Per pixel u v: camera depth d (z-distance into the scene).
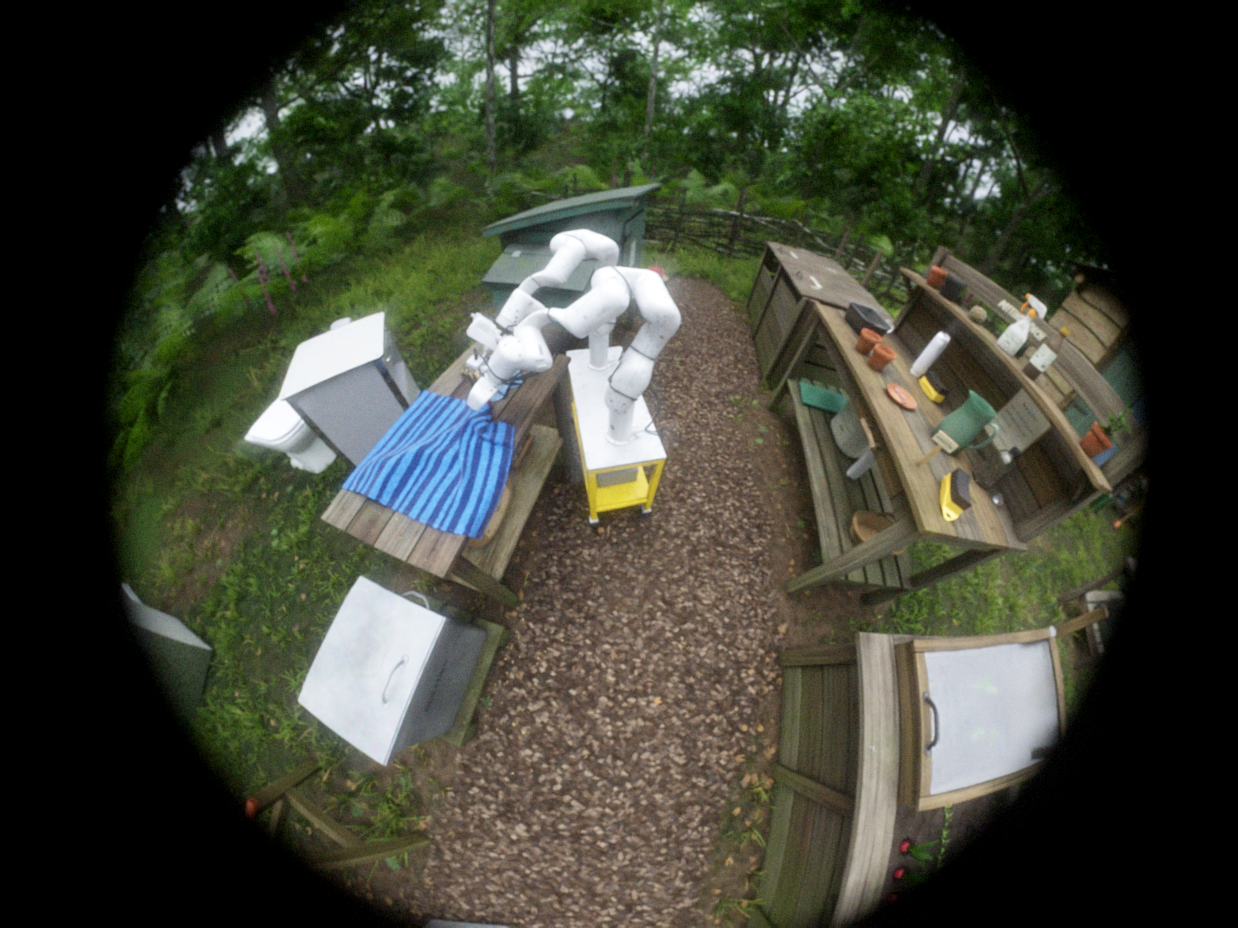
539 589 1.261
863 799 0.398
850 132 3.185
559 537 1.428
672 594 1.288
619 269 0.675
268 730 0.628
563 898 0.496
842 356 1.254
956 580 1.312
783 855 0.533
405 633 0.653
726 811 0.735
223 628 0.800
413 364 2.249
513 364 0.690
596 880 0.557
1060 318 1.203
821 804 0.537
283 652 0.867
